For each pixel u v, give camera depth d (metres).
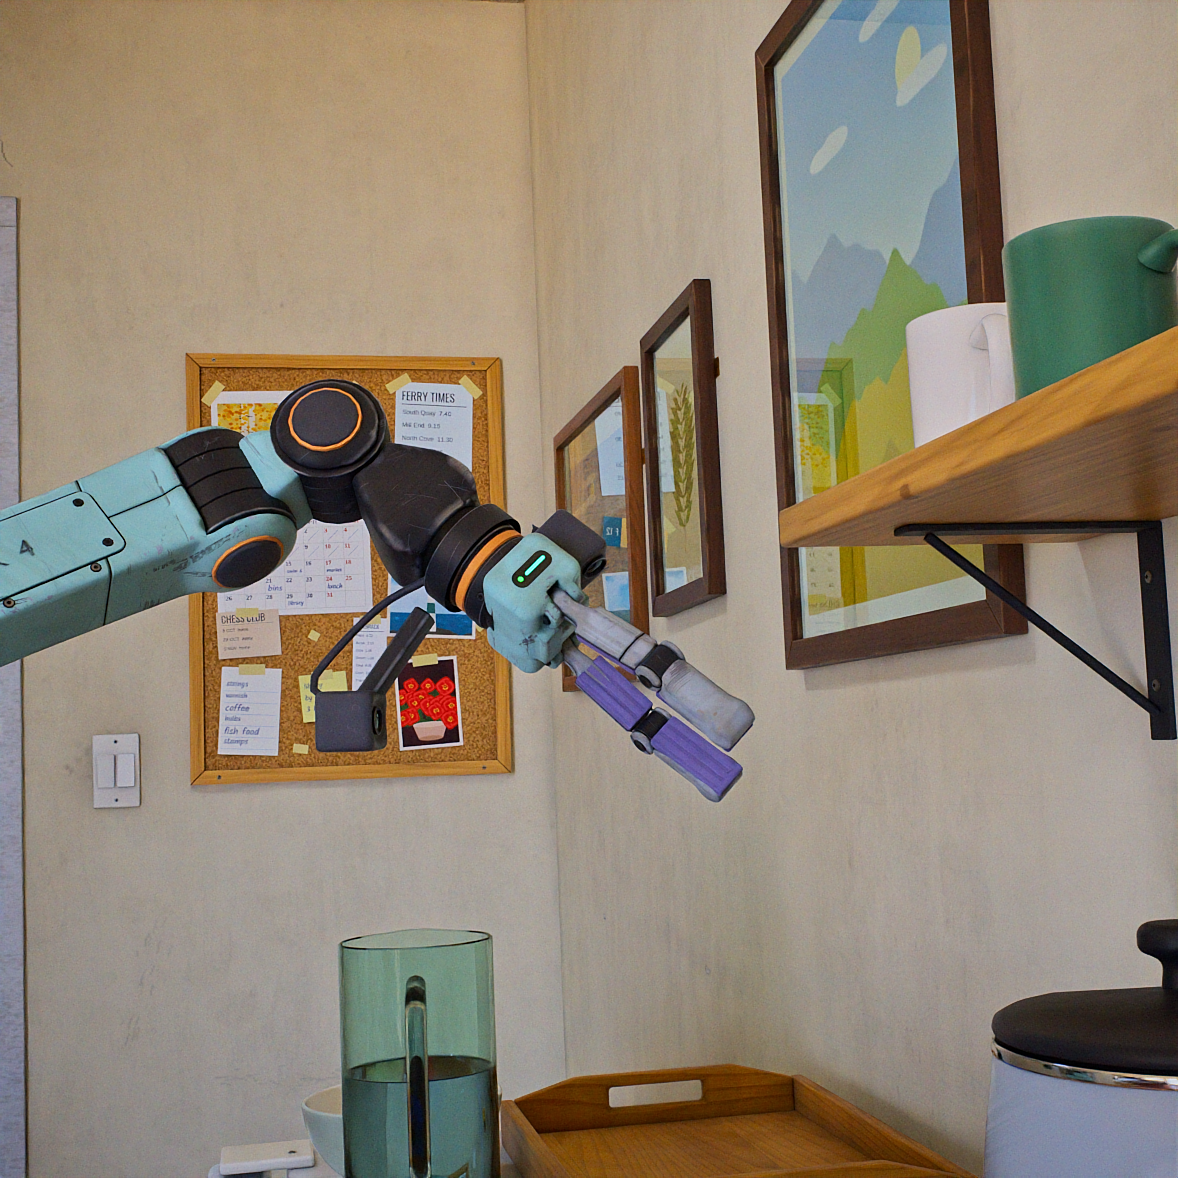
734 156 1.721
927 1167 1.138
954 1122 1.228
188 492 0.676
